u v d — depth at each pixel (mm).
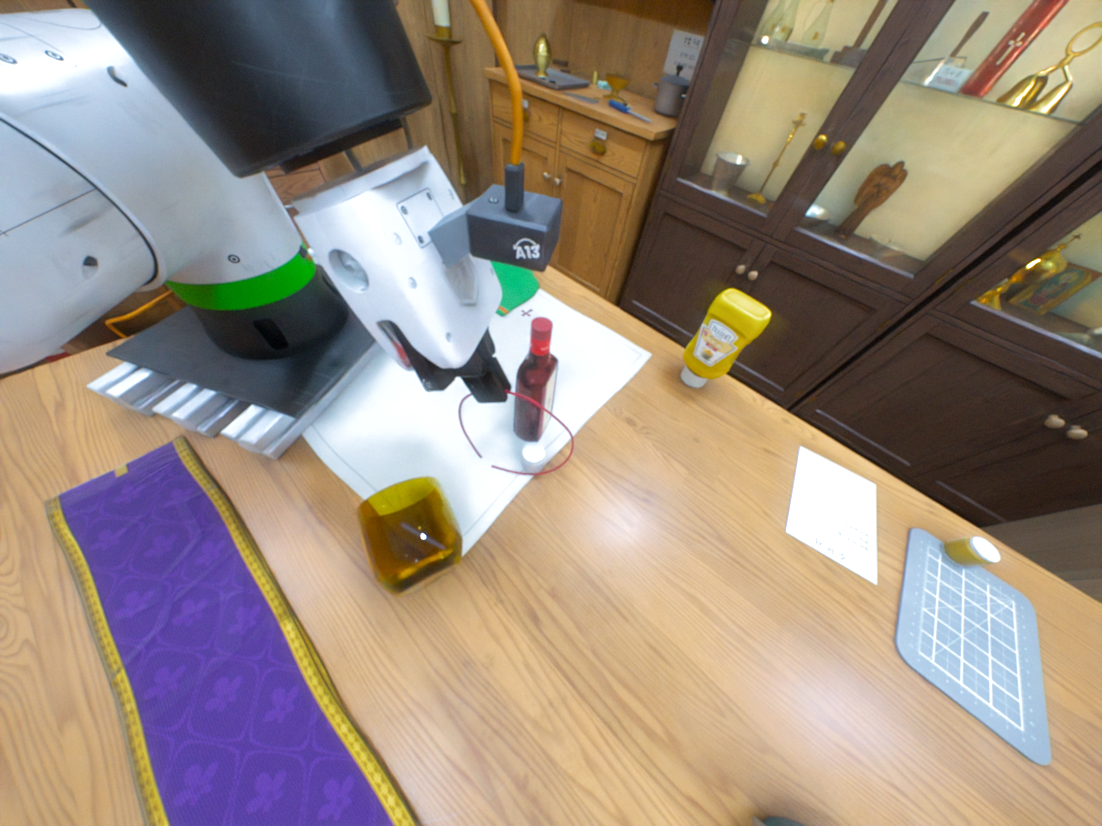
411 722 246
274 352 367
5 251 161
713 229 1338
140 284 233
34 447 330
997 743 281
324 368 374
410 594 294
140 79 217
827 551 364
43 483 312
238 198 277
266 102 106
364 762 229
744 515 379
